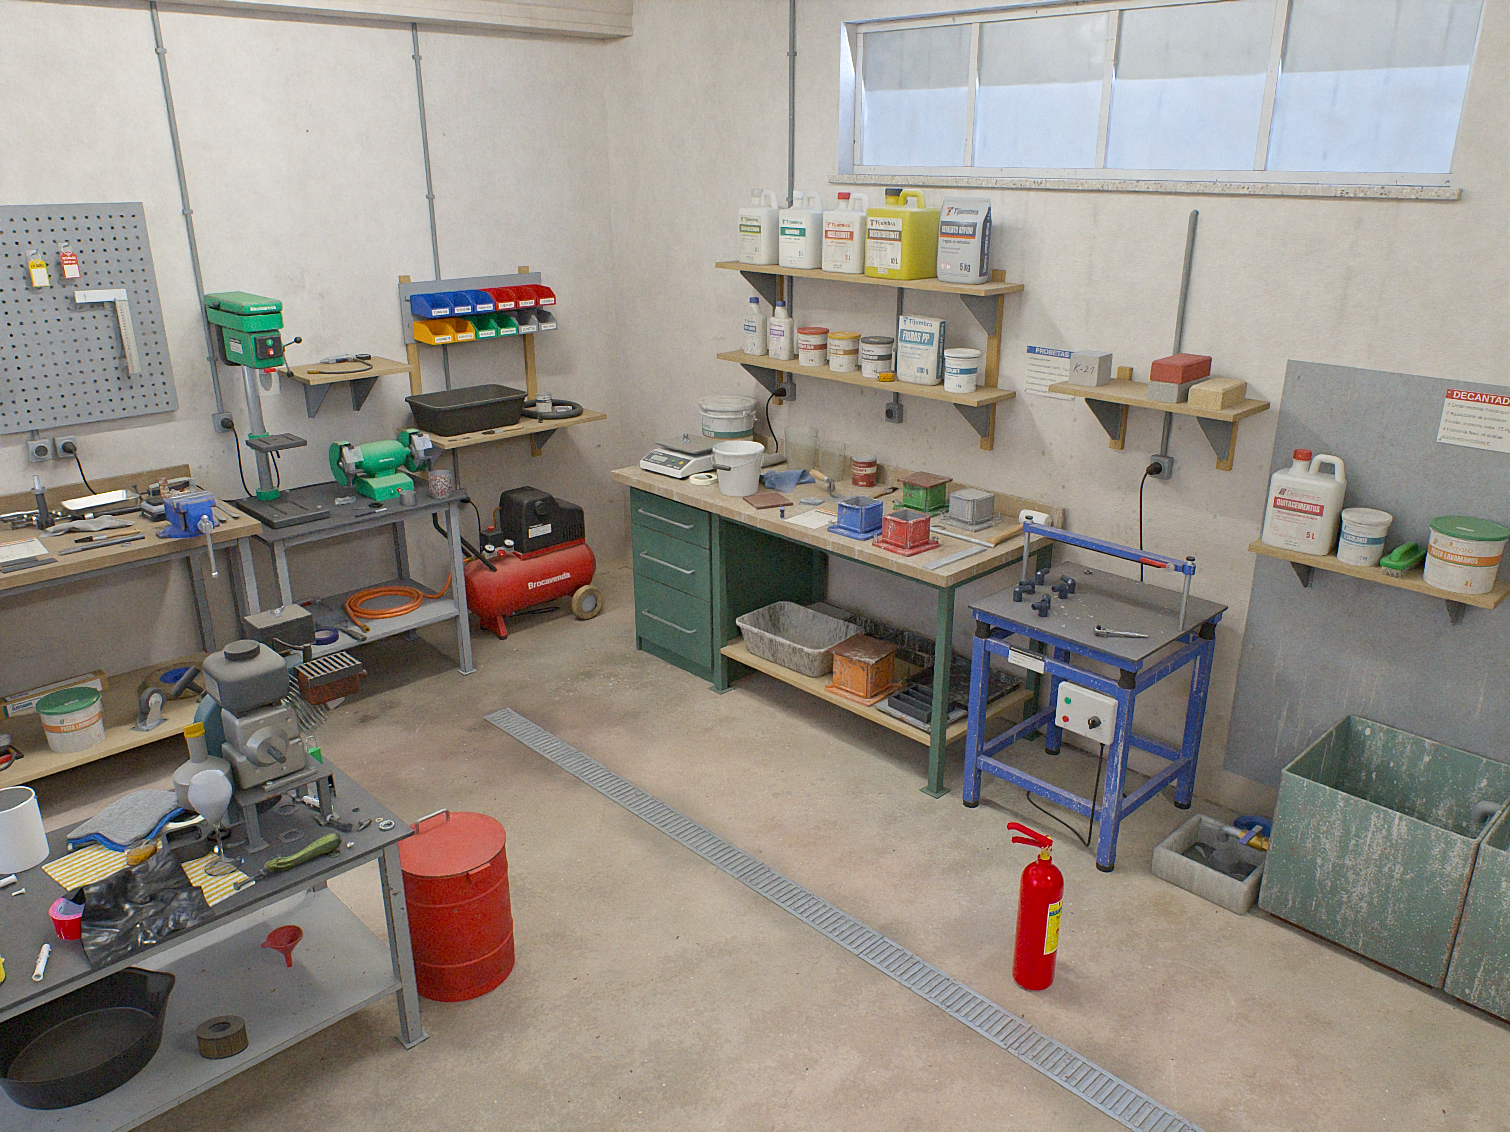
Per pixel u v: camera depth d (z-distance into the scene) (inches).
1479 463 122.61
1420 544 128.81
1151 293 144.76
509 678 191.79
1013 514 166.35
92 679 168.14
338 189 181.58
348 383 190.62
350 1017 116.78
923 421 176.23
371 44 179.63
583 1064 110.84
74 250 156.63
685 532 183.76
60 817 151.63
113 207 158.64
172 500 148.11
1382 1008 118.30
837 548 156.30
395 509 176.40
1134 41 142.89
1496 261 117.25
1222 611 143.86
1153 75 142.20
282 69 171.35
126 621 175.10
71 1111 95.45
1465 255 119.10
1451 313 121.29
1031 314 158.00
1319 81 129.08
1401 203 122.19
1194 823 144.17
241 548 158.82
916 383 166.31
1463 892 114.58
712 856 143.52
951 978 122.23
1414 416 126.09
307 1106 105.91
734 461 173.67
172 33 160.08
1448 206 119.14
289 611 109.17
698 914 132.64
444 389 203.36
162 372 169.99
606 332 225.16
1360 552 127.49
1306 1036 114.54
